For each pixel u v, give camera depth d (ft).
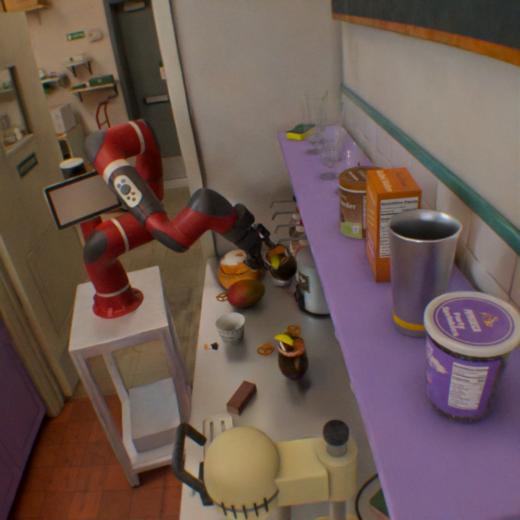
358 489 3.368
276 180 6.202
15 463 6.714
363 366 2.096
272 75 5.515
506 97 2.004
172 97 5.539
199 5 5.075
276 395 4.274
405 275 2.040
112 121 16.641
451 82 2.585
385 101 3.960
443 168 2.832
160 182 5.167
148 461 6.739
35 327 7.822
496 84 2.072
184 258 12.948
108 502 6.669
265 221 6.510
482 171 2.385
